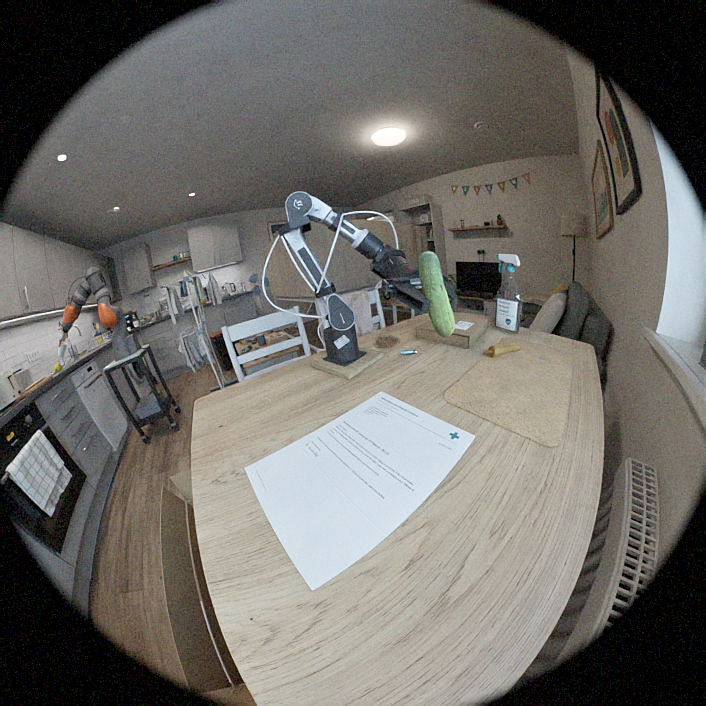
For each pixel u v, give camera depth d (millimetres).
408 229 2264
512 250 2078
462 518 169
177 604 149
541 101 428
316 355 658
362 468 263
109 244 1645
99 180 577
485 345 557
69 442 502
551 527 114
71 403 631
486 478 206
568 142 712
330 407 406
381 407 383
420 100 825
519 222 1835
